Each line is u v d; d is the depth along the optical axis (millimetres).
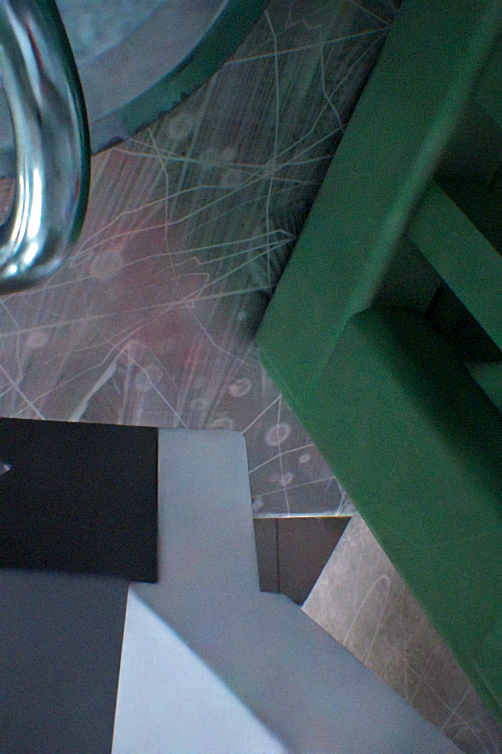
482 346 296
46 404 281
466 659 237
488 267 238
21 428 85
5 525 77
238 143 260
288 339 280
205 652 69
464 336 296
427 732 66
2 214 249
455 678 593
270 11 245
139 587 74
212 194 265
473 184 255
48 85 156
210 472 83
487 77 239
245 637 71
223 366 294
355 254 263
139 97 239
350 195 264
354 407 263
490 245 238
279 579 1289
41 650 76
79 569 74
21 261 168
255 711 66
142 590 73
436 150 247
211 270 277
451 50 242
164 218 264
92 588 74
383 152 256
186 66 239
